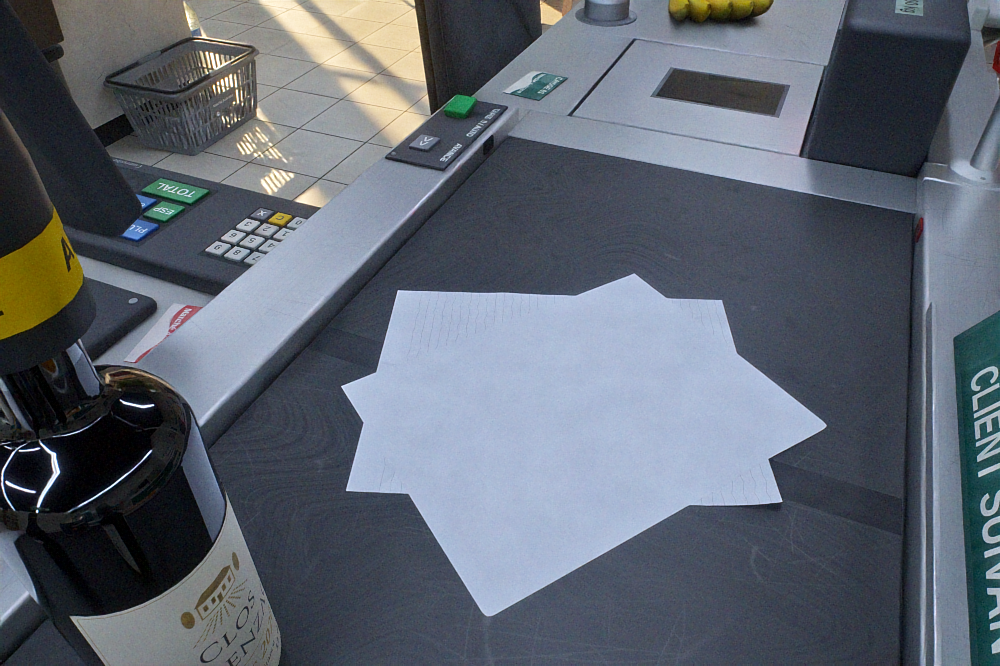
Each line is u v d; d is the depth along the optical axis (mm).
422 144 798
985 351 521
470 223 730
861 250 693
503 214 742
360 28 3730
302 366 573
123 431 240
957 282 621
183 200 827
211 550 277
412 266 674
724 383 556
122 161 905
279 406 541
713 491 481
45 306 202
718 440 513
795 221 731
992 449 455
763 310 625
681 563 442
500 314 619
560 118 912
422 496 478
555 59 1062
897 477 491
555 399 544
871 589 429
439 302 633
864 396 548
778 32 1147
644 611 419
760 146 854
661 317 616
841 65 764
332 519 466
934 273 631
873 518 466
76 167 507
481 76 1398
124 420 242
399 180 754
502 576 435
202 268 735
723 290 646
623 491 480
